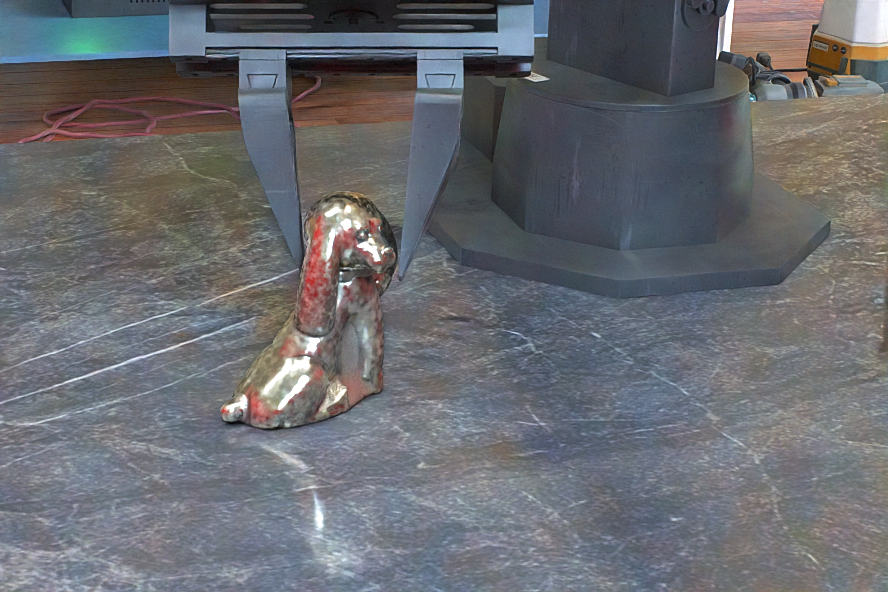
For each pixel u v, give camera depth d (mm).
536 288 948
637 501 741
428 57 806
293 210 803
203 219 1026
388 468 760
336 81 4120
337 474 754
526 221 993
